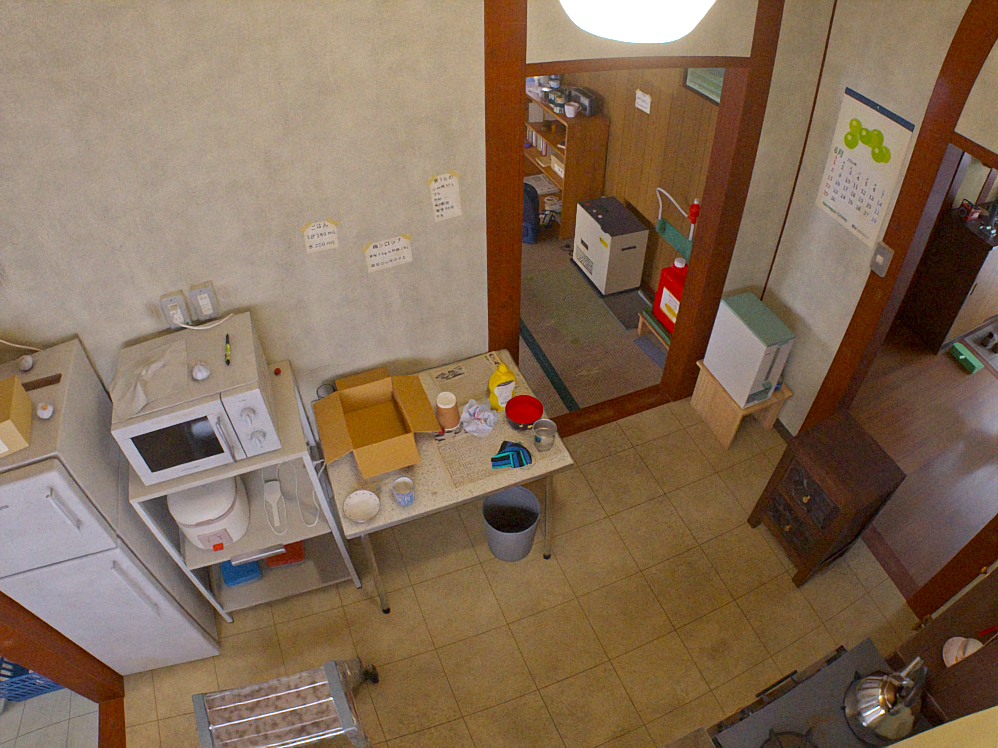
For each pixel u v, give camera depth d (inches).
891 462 83.32
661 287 128.73
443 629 90.47
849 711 49.18
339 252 73.26
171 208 60.14
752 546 100.27
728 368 108.40
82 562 58.40
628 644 88.51
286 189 64.91
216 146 57.96
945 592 80.31
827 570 95.78
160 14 45.92
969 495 104.78
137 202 57.72
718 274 103.15
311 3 51.82
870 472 82.17
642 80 127.80
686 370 118.72
